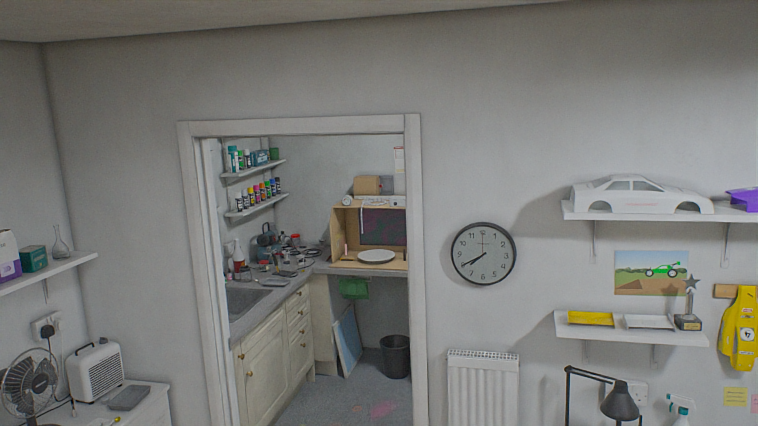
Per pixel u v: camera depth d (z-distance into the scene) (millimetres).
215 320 2604
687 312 1961
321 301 4263
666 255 2033
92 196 2614
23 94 2428
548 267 2152
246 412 3300
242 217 4093
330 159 4618
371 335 4870
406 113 2162
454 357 2232
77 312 2734
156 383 2714
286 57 2234
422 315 2311
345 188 4639
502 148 2100
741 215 1747
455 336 2309
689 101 1910
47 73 2531
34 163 2486
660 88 1924
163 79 2392
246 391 3297
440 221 2220
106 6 1591
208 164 2510
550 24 1967
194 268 2542
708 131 1915
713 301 2028
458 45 2060
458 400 2274
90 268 2707
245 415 3288
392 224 4421
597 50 1948
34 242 2491
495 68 2045
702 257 2006
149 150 2484
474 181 2152
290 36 2212
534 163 2082
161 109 2425
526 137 2069
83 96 2510
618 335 1943
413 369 2381
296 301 3998
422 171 2195
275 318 3668
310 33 2189
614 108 1974
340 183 4641
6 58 2347
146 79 2412
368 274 4074
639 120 1962
